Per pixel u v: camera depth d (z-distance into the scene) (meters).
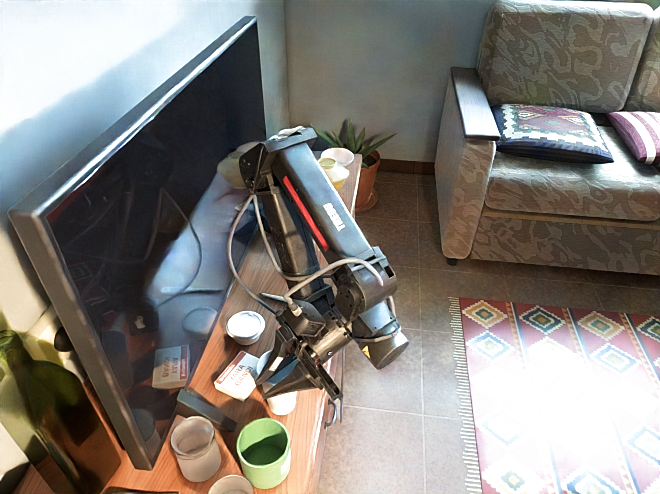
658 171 1.670
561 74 1.919
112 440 0.745
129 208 0.532
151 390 0.628
